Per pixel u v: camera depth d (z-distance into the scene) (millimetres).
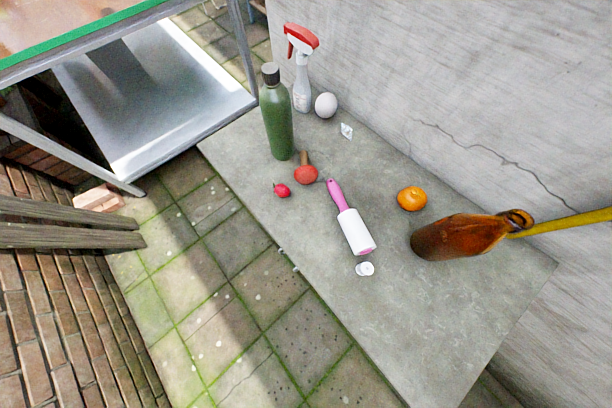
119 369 953
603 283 396
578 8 237
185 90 1591
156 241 1370
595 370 539
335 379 1051
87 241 1056
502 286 415
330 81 595
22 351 727
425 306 405
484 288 415
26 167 1329
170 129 1442
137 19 856
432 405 350
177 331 1162
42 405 684
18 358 712
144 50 1799
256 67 2032
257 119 616
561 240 402
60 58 797
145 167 1339
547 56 275
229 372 1078
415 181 513
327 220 481
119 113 1516
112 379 899
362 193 506
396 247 451
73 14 802
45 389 711
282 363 1083
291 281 1238
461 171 462
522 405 995
